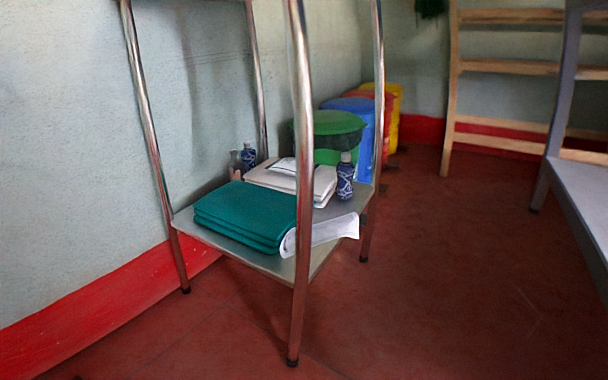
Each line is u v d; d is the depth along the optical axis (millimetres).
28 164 485
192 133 736
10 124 452
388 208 938
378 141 600
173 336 632
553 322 320
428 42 1187
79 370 554
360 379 423
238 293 736
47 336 549
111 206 617
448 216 790
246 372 508
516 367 293
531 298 395
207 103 753
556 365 252
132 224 661
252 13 753
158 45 624
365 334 516
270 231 504
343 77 1367
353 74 1472
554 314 332
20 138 468
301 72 296
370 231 688
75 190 556
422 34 1197
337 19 1245
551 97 759
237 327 628
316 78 1151
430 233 747
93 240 600
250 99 869
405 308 540
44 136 498
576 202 354
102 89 558
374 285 639
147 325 676
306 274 398
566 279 380
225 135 820
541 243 511
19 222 487
